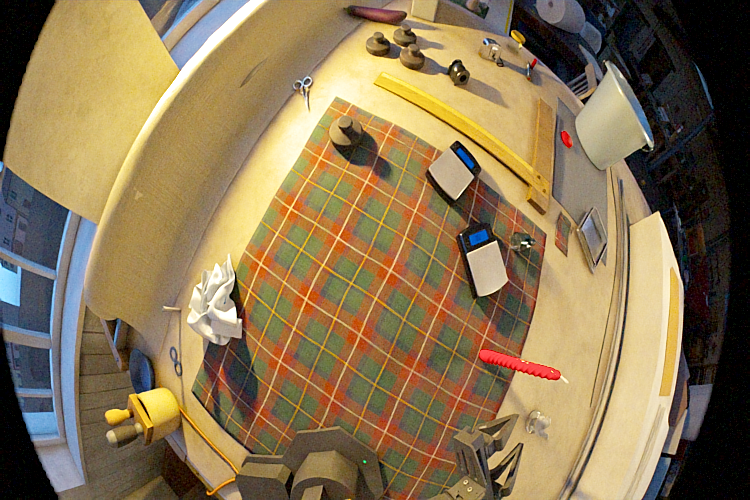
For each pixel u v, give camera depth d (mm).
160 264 402
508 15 820
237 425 343
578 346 366
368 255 415
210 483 305
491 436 207
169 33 469
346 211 433
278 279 406
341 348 381
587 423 313
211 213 436
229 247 420
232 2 561
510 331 382
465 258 397
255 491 267
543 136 468
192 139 408
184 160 408
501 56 563
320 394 363
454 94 505
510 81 533
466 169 426
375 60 529
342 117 428
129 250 328
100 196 353
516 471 194
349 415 355
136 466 600
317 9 533
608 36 1215
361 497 274
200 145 432
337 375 371
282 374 369
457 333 385
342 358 377
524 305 392
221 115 452
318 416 354
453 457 331
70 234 322
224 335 359
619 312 371
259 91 499
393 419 353
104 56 182
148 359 352
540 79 553
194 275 407
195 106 379
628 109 241
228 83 433
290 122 483
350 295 400
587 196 451
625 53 1821
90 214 325
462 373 368
